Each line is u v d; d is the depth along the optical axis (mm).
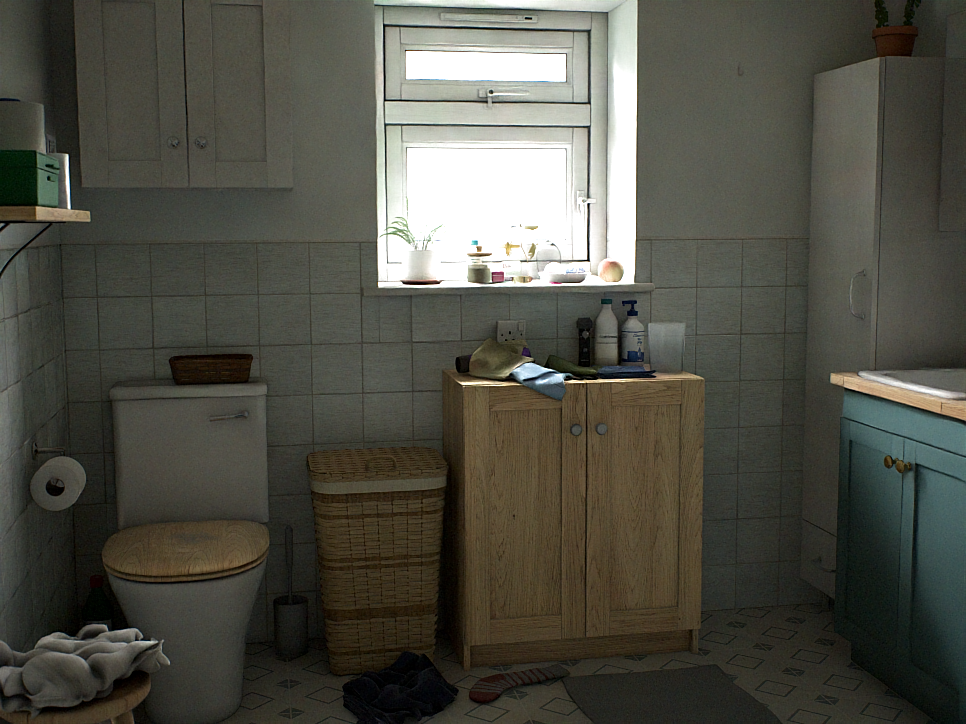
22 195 1877
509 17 3759
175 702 2929
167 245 3365
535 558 3299
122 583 2827
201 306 3403
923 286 3363
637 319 3657
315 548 3550
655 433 3325
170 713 2937
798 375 3782
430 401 3562
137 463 3230
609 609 3350
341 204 3445
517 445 3252
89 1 3064
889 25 3705
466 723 2965
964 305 3395
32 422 2833
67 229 3309
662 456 3336
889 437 3031
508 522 3272
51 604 3017
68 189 2310
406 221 3682
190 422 3245
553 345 3616
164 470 3246
